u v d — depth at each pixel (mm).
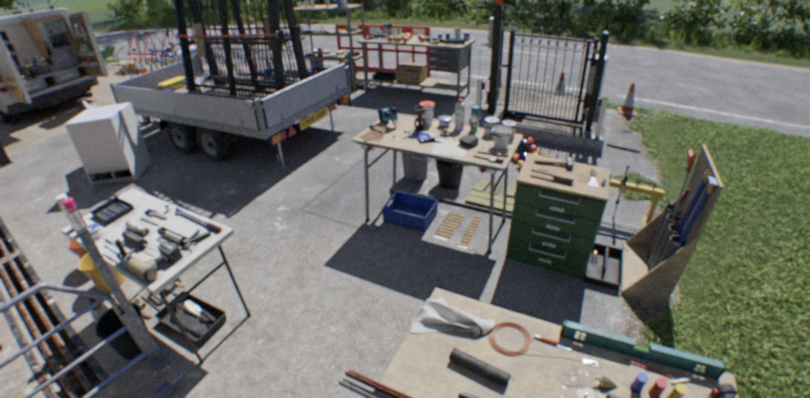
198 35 4362
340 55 6792
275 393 2097
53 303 2684
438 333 1478
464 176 4070
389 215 3385
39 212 3850
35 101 6536
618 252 2890
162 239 2150
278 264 3039
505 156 2682
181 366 2242
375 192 3882
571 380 1259
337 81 4725
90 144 4027
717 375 1179
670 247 2293
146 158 4634
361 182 4060
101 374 2170
